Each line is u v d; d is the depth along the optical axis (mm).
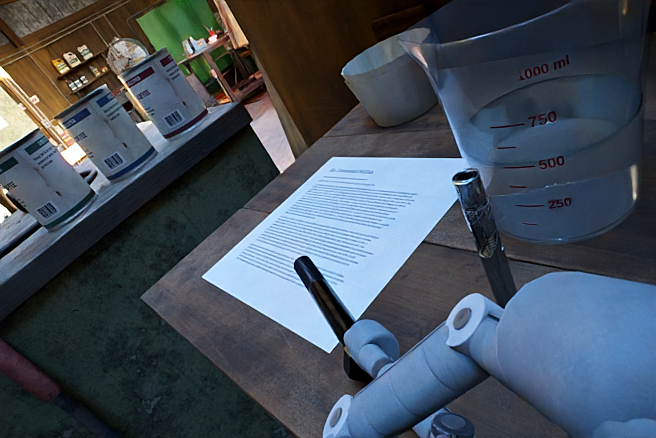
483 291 259
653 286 51
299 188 511
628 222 247
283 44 842
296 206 476
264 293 369
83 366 659
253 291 380
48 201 623
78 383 657
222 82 5362
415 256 314
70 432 658
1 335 581
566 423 50
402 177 415
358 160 494
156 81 700
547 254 259
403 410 95
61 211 636
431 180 386
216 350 338
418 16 588
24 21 7469
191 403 795
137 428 731
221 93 7815
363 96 509
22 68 7385
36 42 7462
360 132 563
